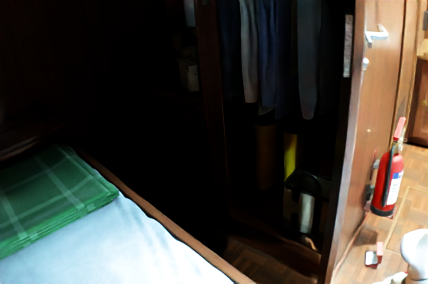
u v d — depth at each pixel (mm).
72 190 1013
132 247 840
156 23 2032
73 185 1031
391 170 1382
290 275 1465
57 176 1083
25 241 839
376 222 1671
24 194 1011
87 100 1798
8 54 1396
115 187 1072
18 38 1413
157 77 1835
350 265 1467
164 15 2063
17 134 1328
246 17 1147
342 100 760
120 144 2052
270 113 1790
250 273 1498
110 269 779
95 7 1683
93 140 1892
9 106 1463
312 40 1053
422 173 1961
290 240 1420
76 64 1690
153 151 1886
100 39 1762
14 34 1393
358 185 1317
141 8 1915
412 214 1681
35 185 1049
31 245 851
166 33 2116
